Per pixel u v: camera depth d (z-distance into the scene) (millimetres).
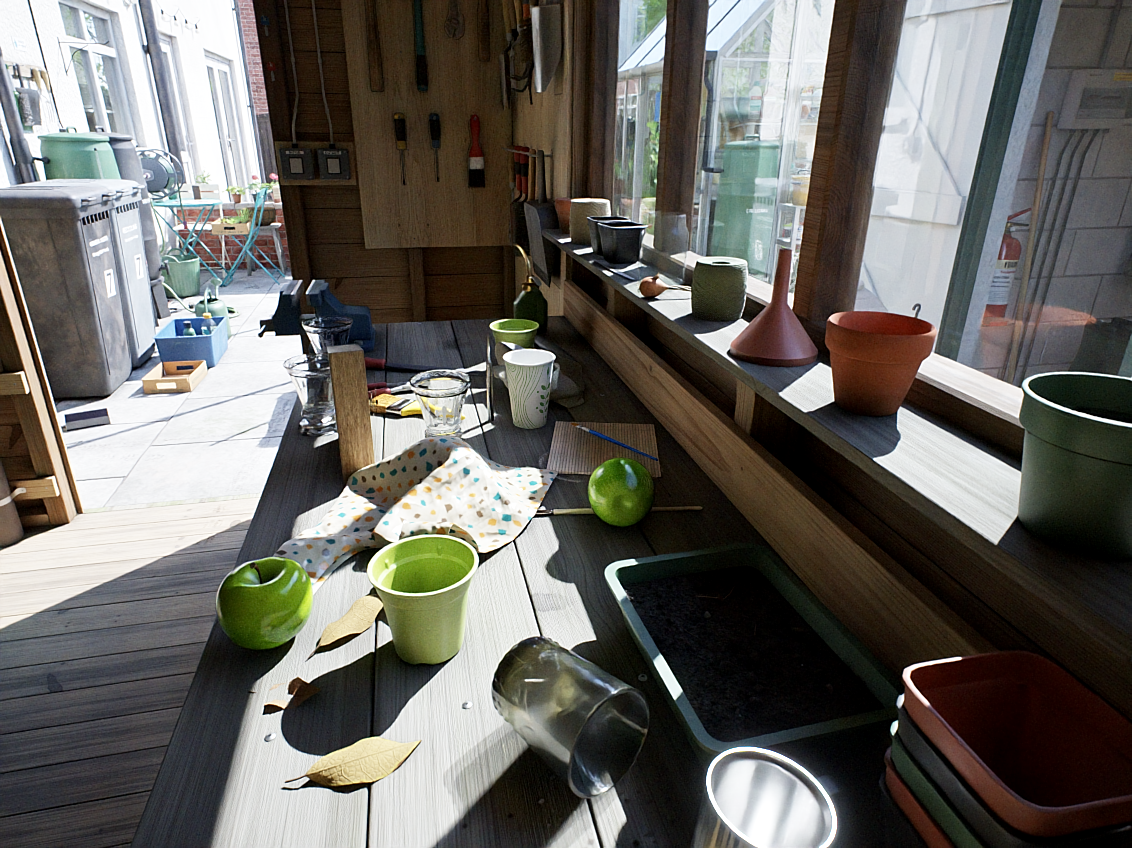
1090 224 3417
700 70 1134
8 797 1536
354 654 636
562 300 1819
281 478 950
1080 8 3015
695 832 418
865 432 568
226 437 3286
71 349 3594
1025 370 3639
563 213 1590
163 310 5259
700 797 503
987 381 605
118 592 2192
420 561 659
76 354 3608
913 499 482
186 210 6821
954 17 2778
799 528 741
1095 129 3192
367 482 905
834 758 528
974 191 2844
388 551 639
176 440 3251
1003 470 507
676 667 569
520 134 2248
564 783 513
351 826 481
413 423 1130
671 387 1077
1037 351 3629
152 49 6396
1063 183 3295
